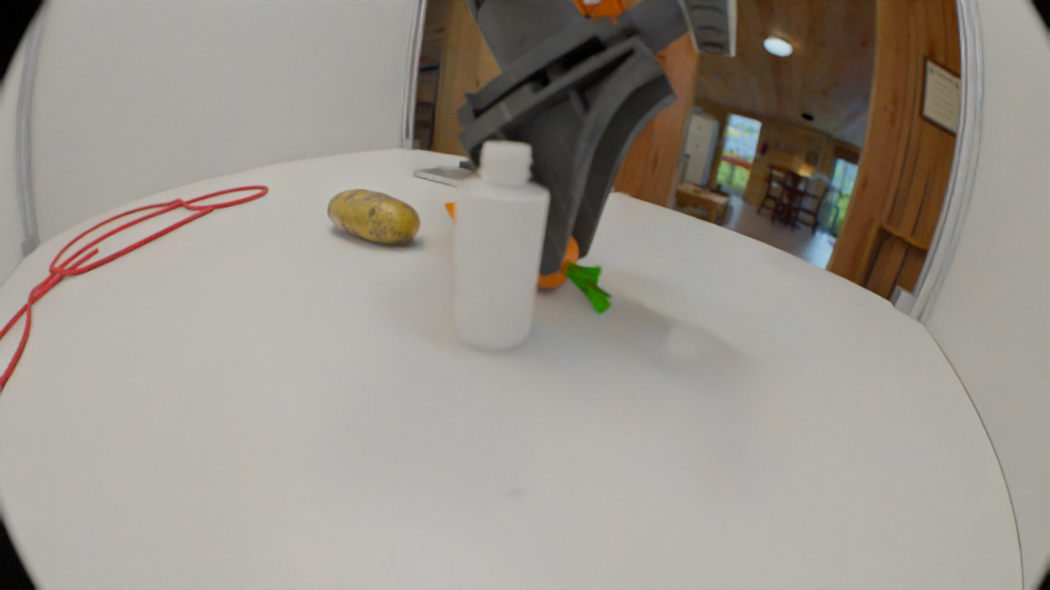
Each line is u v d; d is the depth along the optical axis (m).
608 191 0.201
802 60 2.374
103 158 0.251
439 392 0.128
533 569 0.074
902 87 0.753
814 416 0.133
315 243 0.236
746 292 0.258
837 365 0.175
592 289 0.195
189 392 0.095
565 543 0.082
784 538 0.080
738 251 0.364
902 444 0.110
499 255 0.133
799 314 0.236
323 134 0.653
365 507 0.082
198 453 0.075
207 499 0.064
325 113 0.633
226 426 0.089
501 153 0.122
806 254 3.789
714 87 5.350
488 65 1.914
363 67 0.647
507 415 0.123
